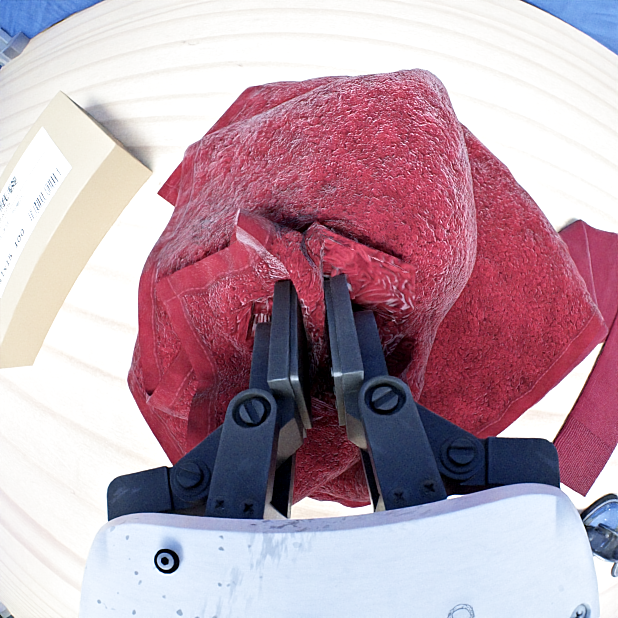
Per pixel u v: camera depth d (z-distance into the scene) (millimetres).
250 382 82
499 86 169
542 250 143
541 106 165
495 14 172
